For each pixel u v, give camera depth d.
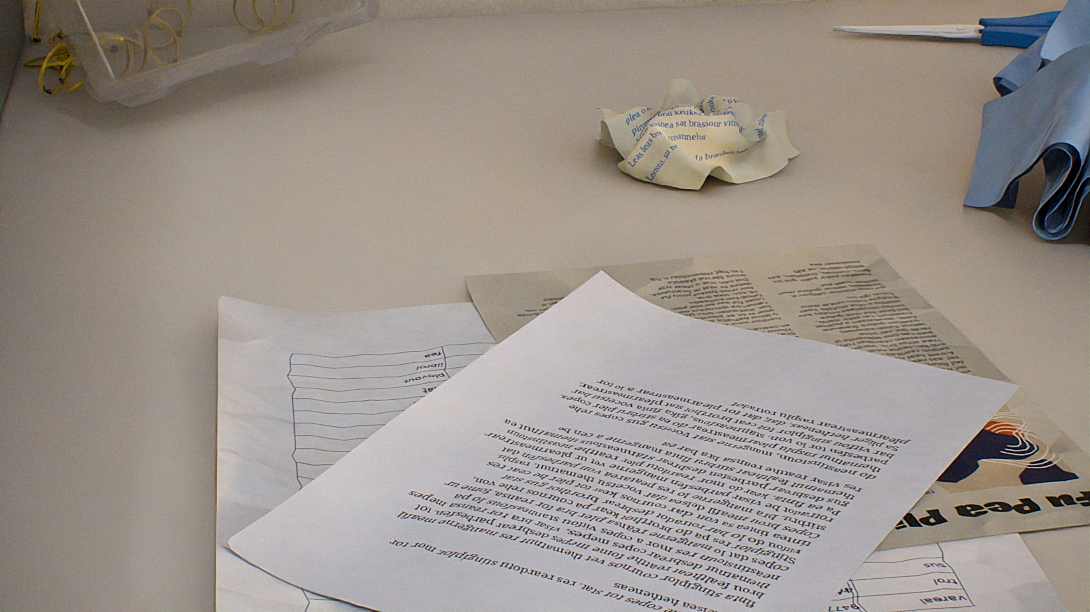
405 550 0.625
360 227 0.856
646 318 0.765
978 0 1.135
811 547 0.623
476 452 0.676
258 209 0.875
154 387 0.727
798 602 0.598
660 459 0.672
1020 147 0.858
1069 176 0.834
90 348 0.756
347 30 1.099
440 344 0.751
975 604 0.597
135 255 0.832
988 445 0.681
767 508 0.644
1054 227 0.834
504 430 0.689
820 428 0.691
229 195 0.889
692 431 0.689
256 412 0.696
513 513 0.641
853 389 0.716
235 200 0.884
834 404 0.706
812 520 0.638
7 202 0.885
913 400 0.708
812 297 0.786
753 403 0.707
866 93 0.999
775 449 0.678
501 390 0.708
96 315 0.782
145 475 0.671
